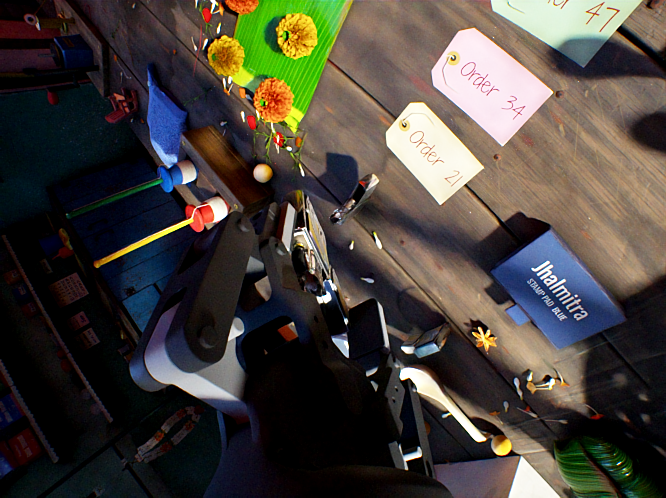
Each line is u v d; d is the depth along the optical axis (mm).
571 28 209
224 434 81
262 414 79
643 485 278
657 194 218
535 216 288
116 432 1703
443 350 429
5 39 1223
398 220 389
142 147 2329
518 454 419
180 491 1676
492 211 321
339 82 358
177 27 489
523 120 259
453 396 453
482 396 418
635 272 248
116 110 691
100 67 705
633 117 209
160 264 1950
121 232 1942
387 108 336
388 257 423
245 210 477
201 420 1962
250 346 119
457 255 359
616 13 191
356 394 101
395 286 436
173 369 70
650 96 199
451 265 369
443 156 320
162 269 1939
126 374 1910
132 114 724
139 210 2082
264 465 69
